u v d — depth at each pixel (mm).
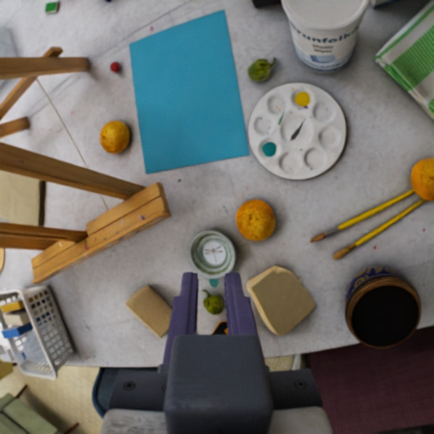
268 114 501
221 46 516
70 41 632
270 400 76
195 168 576
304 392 100
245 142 533
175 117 571
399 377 494
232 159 548
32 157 371
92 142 650
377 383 513
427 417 406
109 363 756
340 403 518
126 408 92
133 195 546
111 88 611
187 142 571
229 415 72
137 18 563
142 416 88
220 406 73
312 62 427
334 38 322
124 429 83
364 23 426
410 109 428
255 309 581
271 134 505
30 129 719
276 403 96
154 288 655
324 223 511
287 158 508
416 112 425
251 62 505
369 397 495
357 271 503
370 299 466
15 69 408
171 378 83
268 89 504
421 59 395
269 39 486
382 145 456
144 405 94
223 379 83
